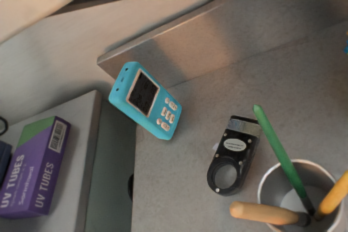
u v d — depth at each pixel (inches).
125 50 16.81
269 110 15.15
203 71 18.52
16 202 15.96
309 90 14.57
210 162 15.41
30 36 17.46
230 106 16.50
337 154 12.51
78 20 16.60
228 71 17.82
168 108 16.86
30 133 18.71
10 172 17.67
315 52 15.44
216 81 17.92
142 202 16.34
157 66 18.00
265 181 10.70
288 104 14.77
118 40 17.94
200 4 15.98
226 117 16.27
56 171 17.34
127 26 17.07
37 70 19.95
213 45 16.69
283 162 9.90
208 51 17.07
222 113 16.54
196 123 17.12
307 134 13.56
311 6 14.69
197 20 15.18
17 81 20.83
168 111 16.79
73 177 16.68
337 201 7.83
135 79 14.49
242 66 17.46
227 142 14.52
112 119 20.78
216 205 14.10
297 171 11.10
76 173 16.71
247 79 16.81
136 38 16.80
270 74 16.19
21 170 17.19
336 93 13.81
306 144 13.36
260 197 10.40
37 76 20.46
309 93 14.49
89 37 17.67
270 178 10.89
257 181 13.67
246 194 13.63
